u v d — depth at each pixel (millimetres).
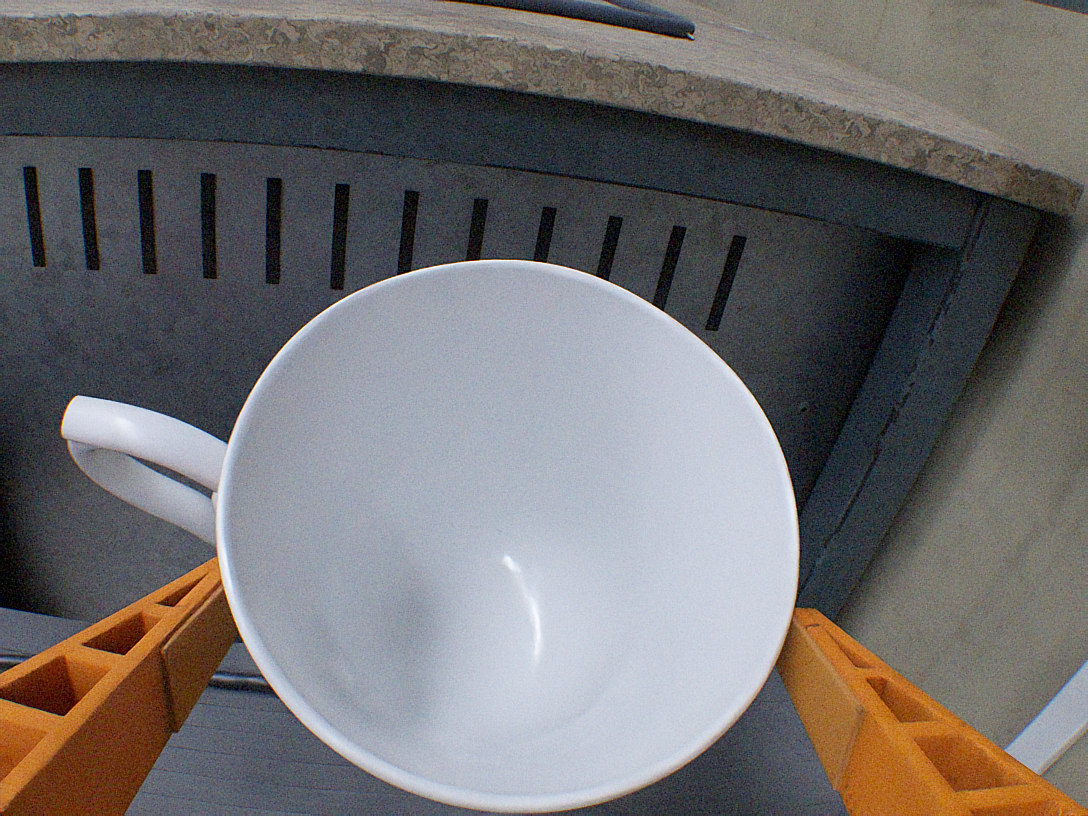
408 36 223
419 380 144
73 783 60
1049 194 273
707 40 358
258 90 239
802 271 357
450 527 183
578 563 178
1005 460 331
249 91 238
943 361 329
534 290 134
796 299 365
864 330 379
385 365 135
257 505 110
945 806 64
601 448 157
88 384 352
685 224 338
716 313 364
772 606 111
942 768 79
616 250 342
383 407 143
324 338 120
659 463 146
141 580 434
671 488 145
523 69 233
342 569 159
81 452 113
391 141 255
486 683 170
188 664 88
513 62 232
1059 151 300
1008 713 302
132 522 406
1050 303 307
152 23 209
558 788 93
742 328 372
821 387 398
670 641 135
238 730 294
